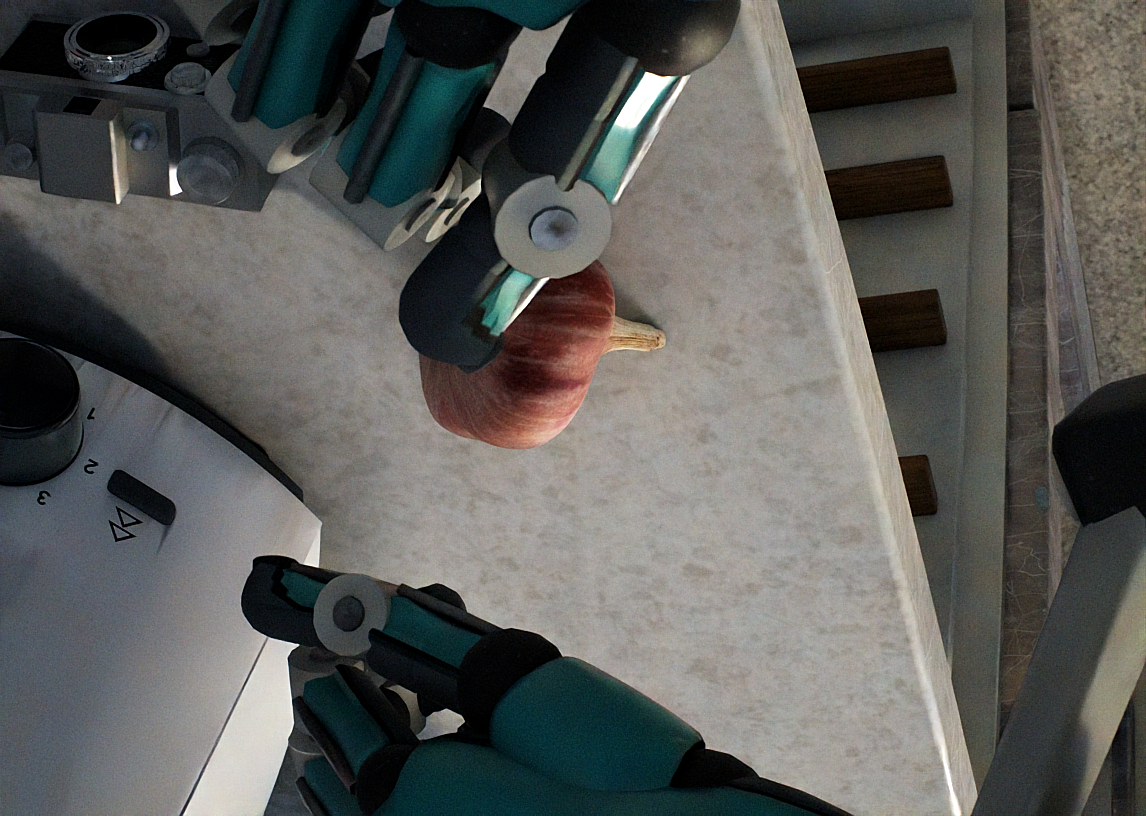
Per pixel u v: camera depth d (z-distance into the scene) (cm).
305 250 43.4
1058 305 119.8
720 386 43.8
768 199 40.2
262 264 43.9
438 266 17.8
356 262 43.3
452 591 27.9
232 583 42.6
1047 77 135.5
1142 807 146.9
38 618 38.7
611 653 50.5
